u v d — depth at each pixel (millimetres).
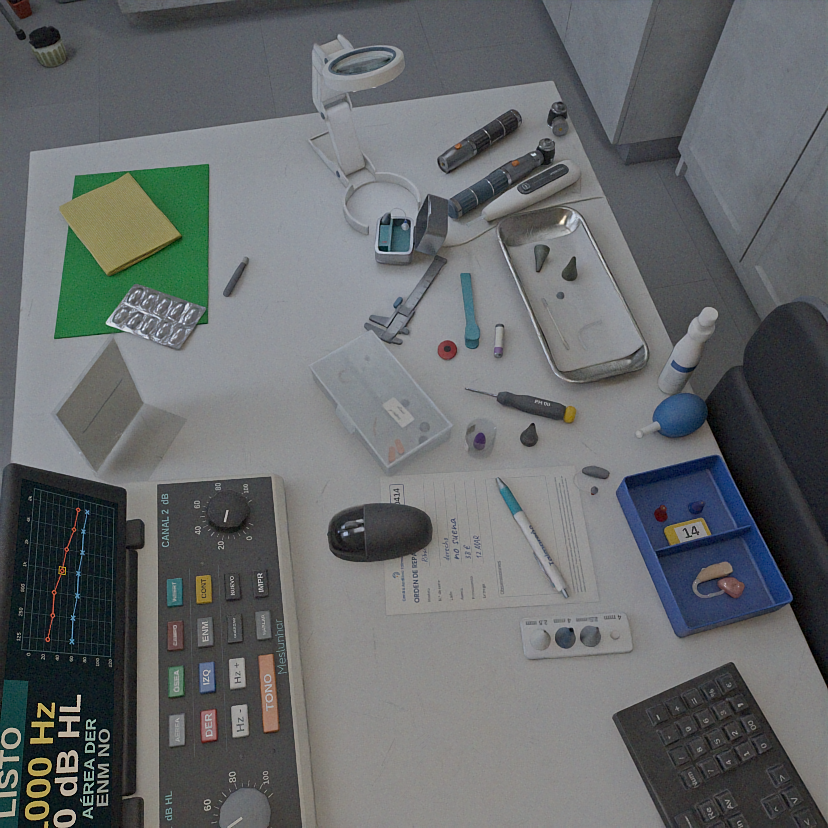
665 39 1750
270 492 769
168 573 708
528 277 941
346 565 761
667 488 801
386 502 794
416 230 947
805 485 703
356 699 698
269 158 1047
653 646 722
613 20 1862
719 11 1715
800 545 722
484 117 1088
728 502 786
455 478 808
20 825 527
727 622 715
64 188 1018
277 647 692
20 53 2316
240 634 688
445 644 723
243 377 871
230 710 658
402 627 731
